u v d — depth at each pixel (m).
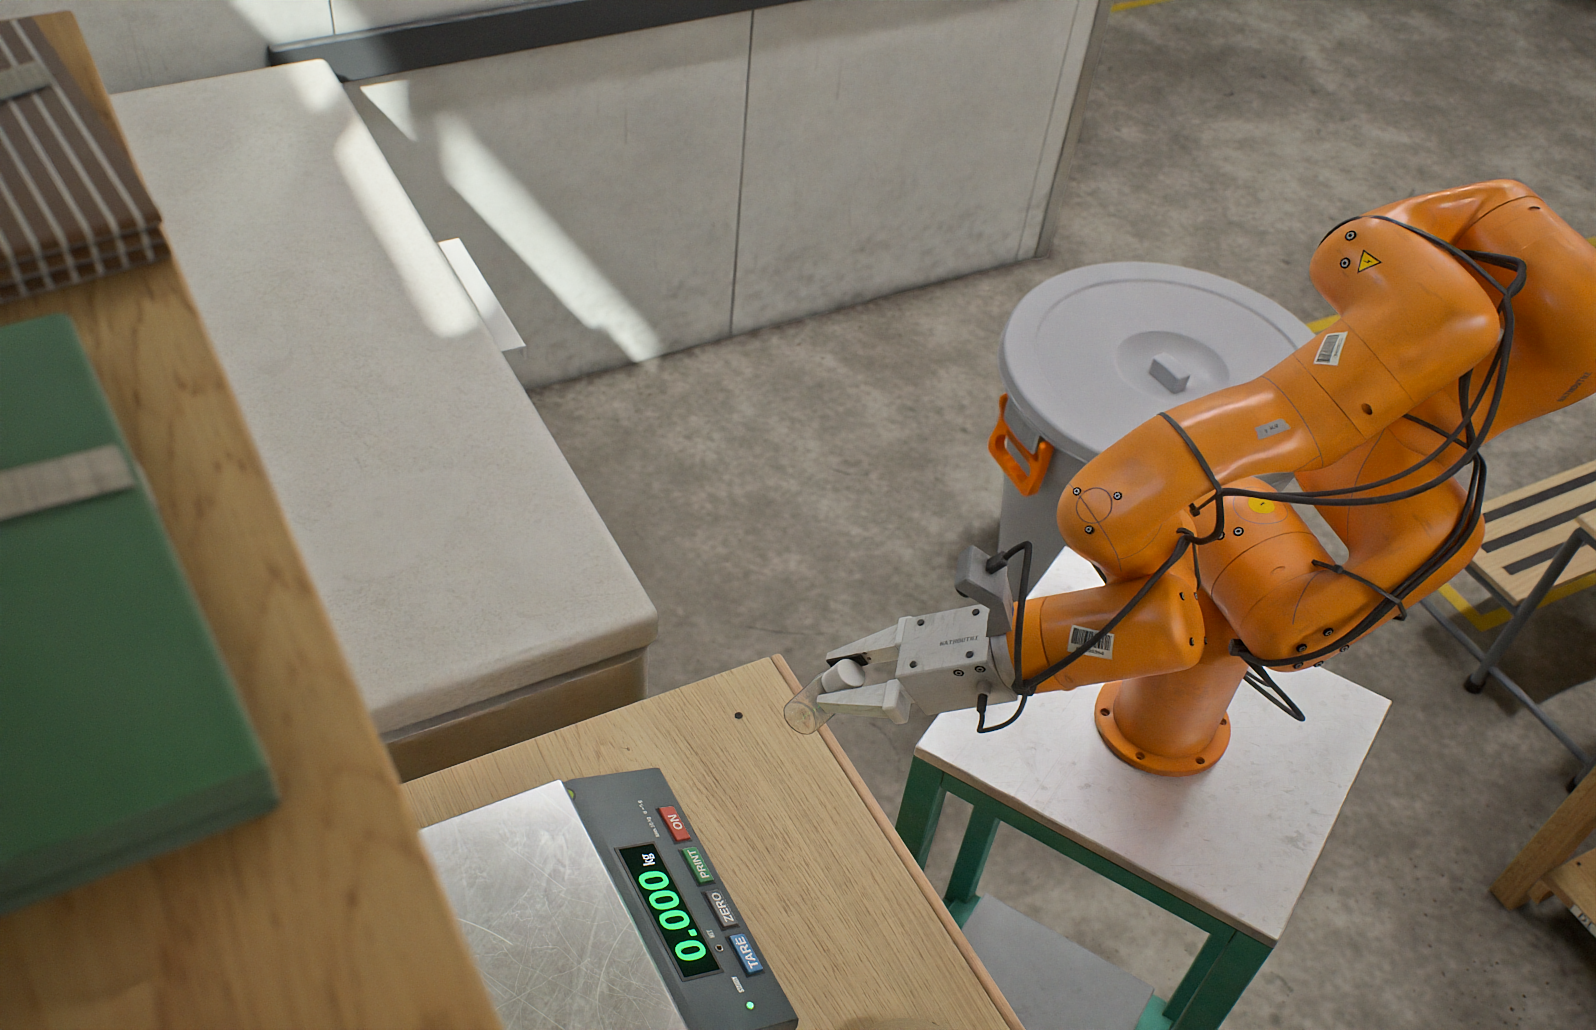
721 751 1.445
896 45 2.871
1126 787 1.409
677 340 3.162
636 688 1.685
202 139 2.122
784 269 3.158
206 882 0.452
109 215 0.625
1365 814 2.524
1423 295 1.075
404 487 1.700
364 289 1.929
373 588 1.598
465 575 1.620
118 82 2.245
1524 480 3.116
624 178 2.799
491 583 1.615
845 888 1.355
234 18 2.256
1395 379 1.083
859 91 2.910
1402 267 1.090
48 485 0.519
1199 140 3.906
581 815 1.314
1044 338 2.471
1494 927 2.396
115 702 0.464
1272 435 1.097
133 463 0.535
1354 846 2.479
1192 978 1.929
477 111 2.557
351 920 0.447
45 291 0.627
